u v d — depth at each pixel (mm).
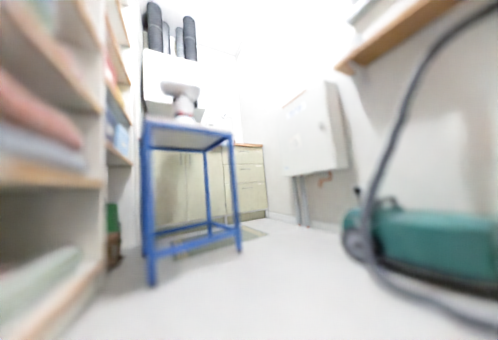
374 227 627
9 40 368
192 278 665
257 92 1907
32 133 374
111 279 717
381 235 608
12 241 547
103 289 634
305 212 1209
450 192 619
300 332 381
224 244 1030
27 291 351
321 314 427
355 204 941
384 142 803
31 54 406
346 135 973
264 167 1833
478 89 555
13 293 326
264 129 1801
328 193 1100
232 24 1964
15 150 307
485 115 544
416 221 517
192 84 982
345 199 994
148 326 439
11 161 310
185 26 1812
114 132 925
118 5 1037
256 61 1899
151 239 627
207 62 2234
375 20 816
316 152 1018
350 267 641
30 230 568
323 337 364
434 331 355
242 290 558
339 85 1000
